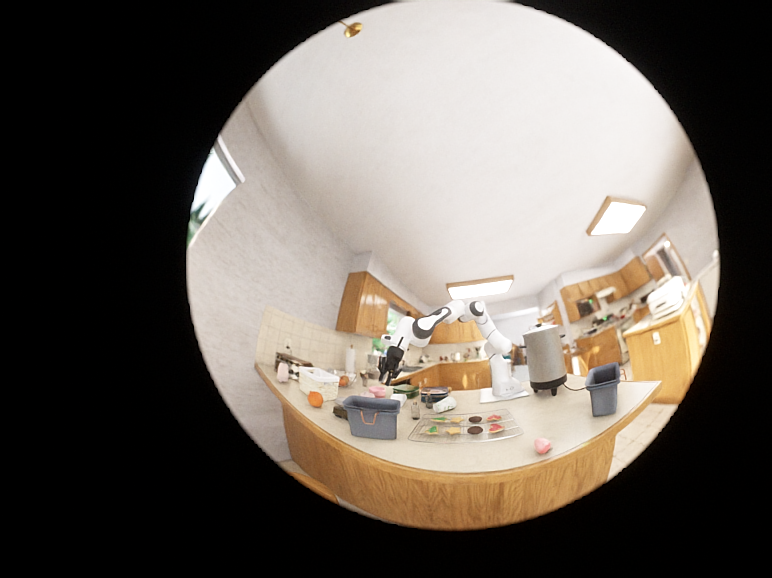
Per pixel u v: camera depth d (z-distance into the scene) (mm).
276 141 341
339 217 1205
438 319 650
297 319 748
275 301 574
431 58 283
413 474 102
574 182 990
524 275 2643
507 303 3957
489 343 888
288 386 280
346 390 581
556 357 535
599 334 1610
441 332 3496
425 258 1958
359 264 1622
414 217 1356
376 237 1532
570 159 806
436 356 3420
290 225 767
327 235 1254
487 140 781
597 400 179
